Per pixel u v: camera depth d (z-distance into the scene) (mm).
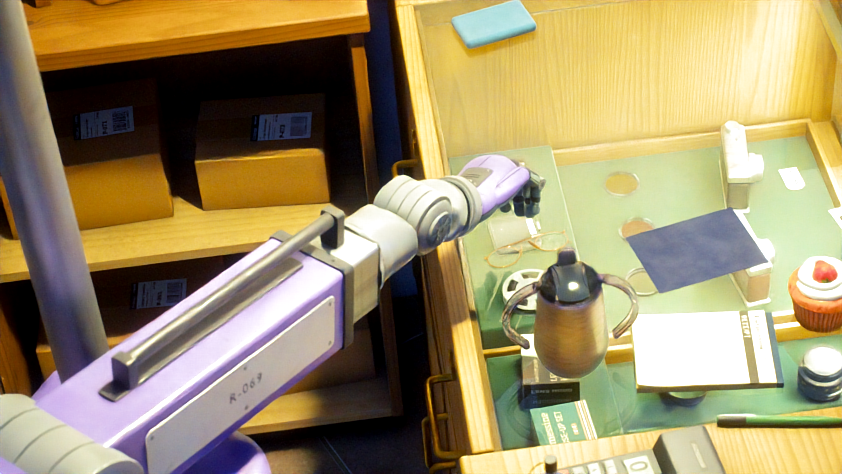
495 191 2017
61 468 1530
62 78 3026
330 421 3125
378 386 3157
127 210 2896
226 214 2916
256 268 1725
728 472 1910
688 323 2053
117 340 3052
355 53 2625
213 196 2903
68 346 1720
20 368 3040
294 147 2867
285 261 1778
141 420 1594
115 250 2872
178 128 3079
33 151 1569
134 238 2889
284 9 2582
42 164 1582
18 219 1623
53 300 1681
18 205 1609
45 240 1632
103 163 2829
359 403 3131
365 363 3140
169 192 2898
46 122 1569
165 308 3099
